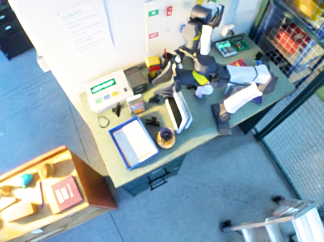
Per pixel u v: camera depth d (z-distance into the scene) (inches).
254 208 68.31
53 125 80.47
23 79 91.20
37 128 79.56
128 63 46.38
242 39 56.41
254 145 79.41
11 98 86.00
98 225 64.43
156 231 64.51
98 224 64.59
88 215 61.56
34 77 91.75
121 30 37.15
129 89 44.51
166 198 69.69
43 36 29.17
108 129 42.18
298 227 38.76
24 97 86.36
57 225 46.50
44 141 77.14
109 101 43.31
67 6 27.22
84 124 81.18
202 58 25.80
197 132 42.53
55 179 38.48
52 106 84.52
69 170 39.50
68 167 39.77
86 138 78.53
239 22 52.61
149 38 42.09
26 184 36.82
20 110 83.18
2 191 34.73
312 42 43.58
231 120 44.04
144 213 67.11
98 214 61.93
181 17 40.98
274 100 46.98
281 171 72.60
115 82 44.03
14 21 81.14
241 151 78.16
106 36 36.43
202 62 25.48
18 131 78.53
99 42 36.78
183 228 65.19
